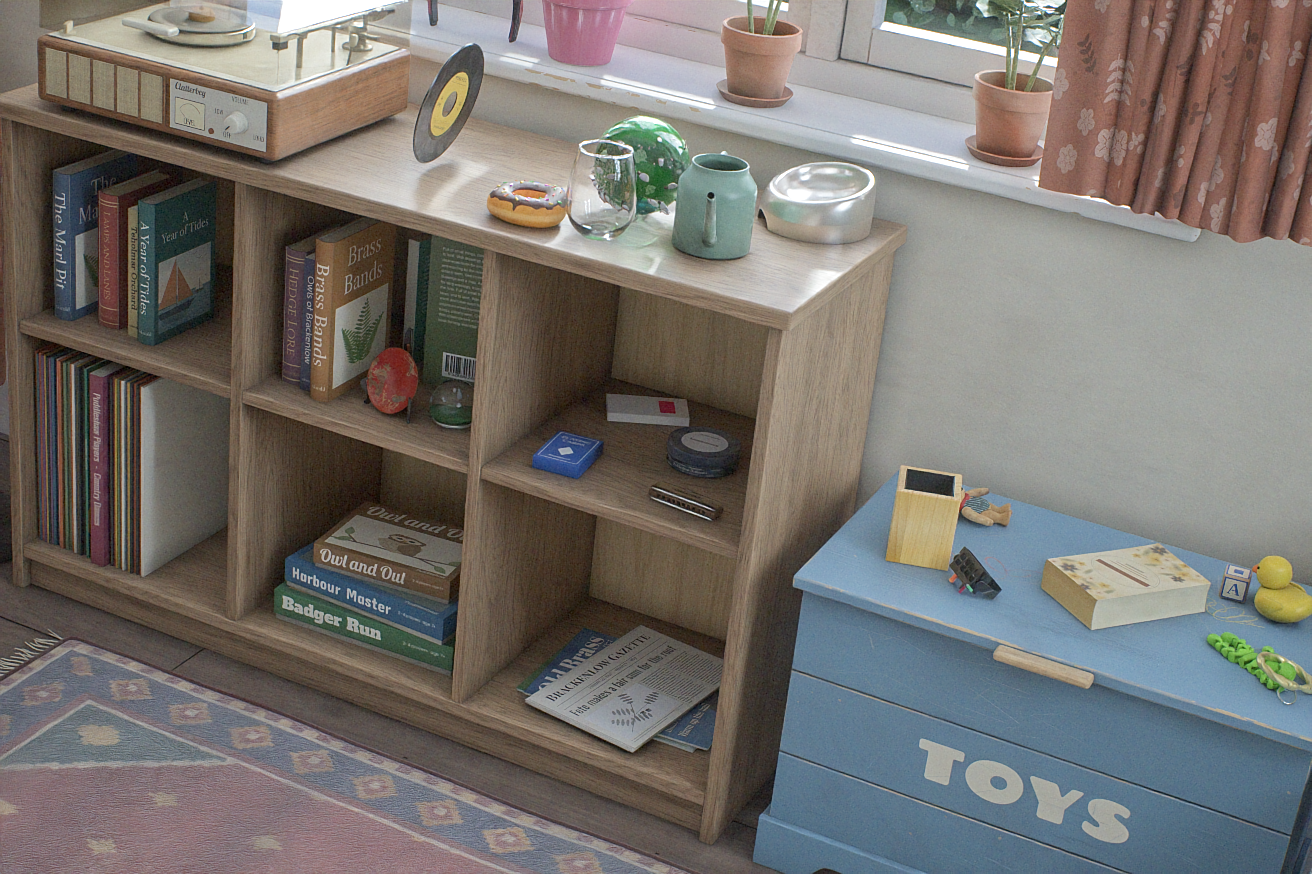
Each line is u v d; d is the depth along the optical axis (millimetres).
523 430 2912
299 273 2927
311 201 2774
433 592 3030
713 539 2699
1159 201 2662
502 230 2675
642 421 2999
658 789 2889
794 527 2803
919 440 2988
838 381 2804
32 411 3188
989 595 2631
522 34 3191
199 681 3079
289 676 3122
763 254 2693
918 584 2656
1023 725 2594
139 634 3197
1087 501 2906
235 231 2866
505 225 2693
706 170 2623
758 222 2805
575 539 3184
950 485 2723
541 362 2904
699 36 3130
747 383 3042
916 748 2673
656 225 2752
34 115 2933
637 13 3181
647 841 2852
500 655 3049
